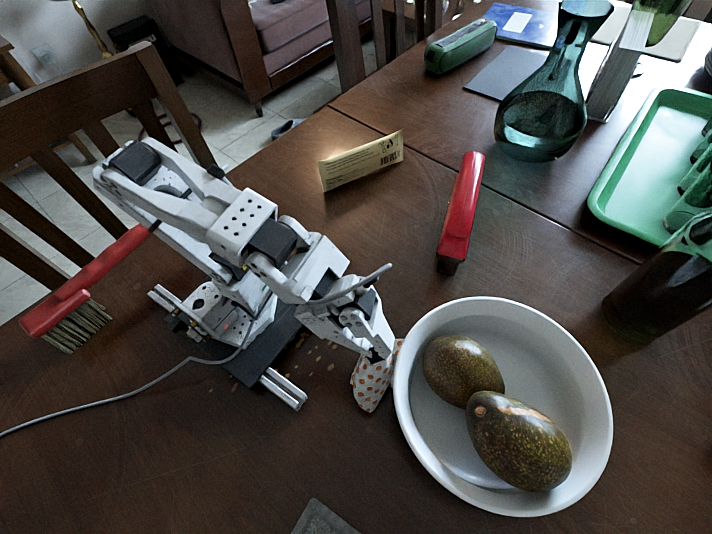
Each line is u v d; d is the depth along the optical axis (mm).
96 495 388
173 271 545
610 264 511
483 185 611
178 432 419
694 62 771
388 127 706
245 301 382
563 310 476
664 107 690
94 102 608
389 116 726
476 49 803
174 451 408
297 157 672
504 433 311
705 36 826
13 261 623
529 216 566
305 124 726
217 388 444
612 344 448
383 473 385
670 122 665
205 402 436
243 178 649
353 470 388
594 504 361
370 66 2254
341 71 931
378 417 416
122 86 620
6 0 1630
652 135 648
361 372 378
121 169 281
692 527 347
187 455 405
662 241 501
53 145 1736
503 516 359
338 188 622
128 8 1972
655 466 375
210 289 406
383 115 728
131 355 474
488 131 684
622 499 362
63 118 594
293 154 678
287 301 303
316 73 2243
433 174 628
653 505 358
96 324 492
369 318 310
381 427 410
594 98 658
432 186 613
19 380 464
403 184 619
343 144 686
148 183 316
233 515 372
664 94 694
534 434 306
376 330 324
